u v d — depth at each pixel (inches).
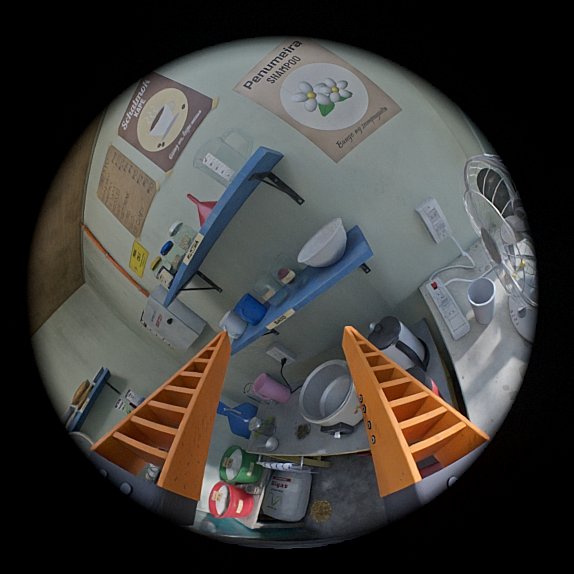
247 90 13.06
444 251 19.46
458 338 13.68
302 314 30.13
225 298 31.27
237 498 28.01
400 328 19.52
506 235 5.43
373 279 24.36
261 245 24.72
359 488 30.40
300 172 18.60
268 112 14.78
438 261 20.48
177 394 2.68
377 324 21.54
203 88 12.77
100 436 23.67
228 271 28.04
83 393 24.30
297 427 31.10
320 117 14.34
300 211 21.27
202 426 2.49
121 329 45.50
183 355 46.92
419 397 2.17
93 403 27.15
